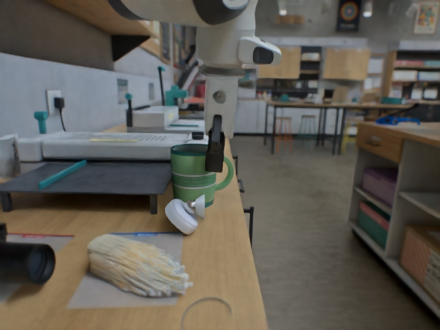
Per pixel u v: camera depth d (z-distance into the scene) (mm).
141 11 359
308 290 1664
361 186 2243
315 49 7171
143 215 507
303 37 7069
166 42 3196
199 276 345
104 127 1493
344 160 4806
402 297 1620
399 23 7050
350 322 1439
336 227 2439
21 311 286
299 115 6966
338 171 4142
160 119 1260
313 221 2544
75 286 324
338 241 2213
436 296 1426
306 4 6946
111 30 1480
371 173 2062
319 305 1549
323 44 7108
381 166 2205
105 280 335
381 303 1572
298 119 6989
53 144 657
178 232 443
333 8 6968
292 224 2480
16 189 493
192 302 303
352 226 2240
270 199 3038
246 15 400
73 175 576
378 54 7199
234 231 455
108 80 1537
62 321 275
